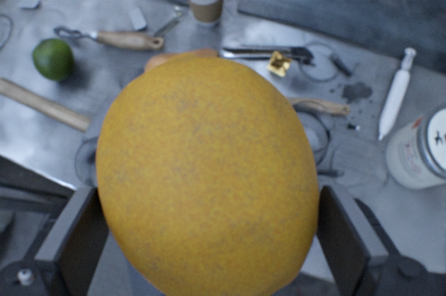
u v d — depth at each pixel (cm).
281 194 8.1
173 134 7.9
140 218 8.0
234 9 52.7
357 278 7.5
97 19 53.5
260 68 49.7
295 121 9.8
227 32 51.5
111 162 8.6
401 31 49.8
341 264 8.6
